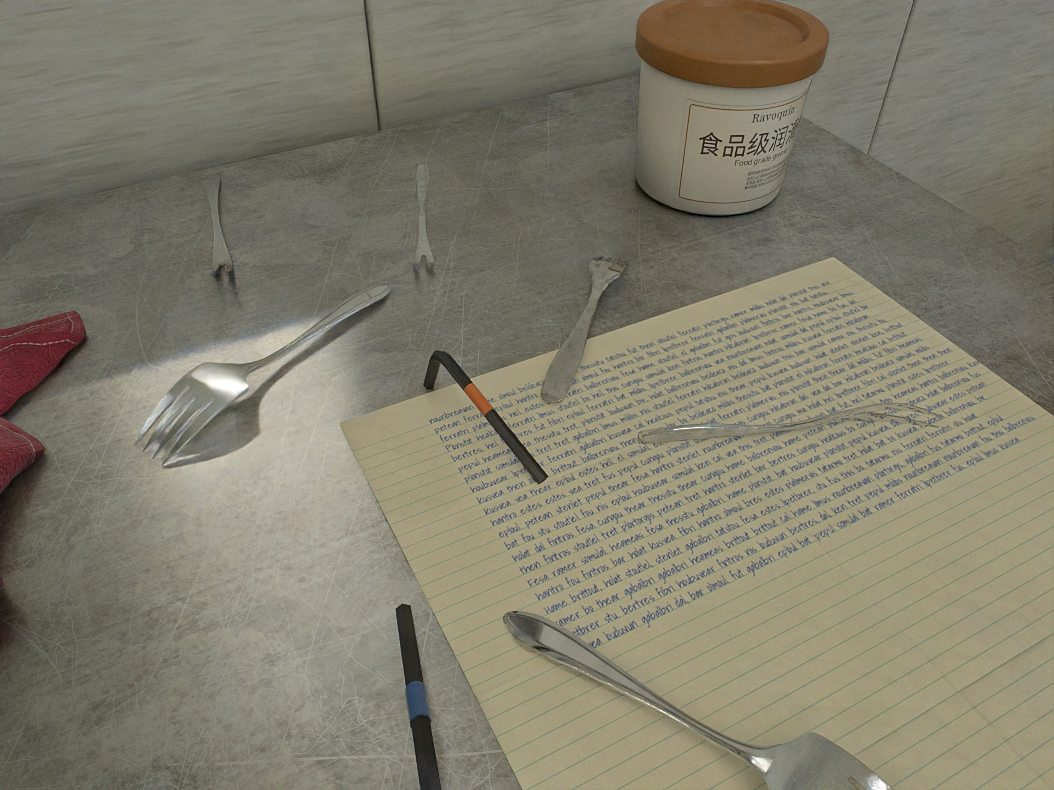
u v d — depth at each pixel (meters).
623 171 0.585
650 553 0.347
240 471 0.380
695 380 0.425
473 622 0.323
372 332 0.453
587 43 0.680
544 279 0.490
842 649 0.315
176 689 0.303
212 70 0.559
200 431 0.398
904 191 0.567
